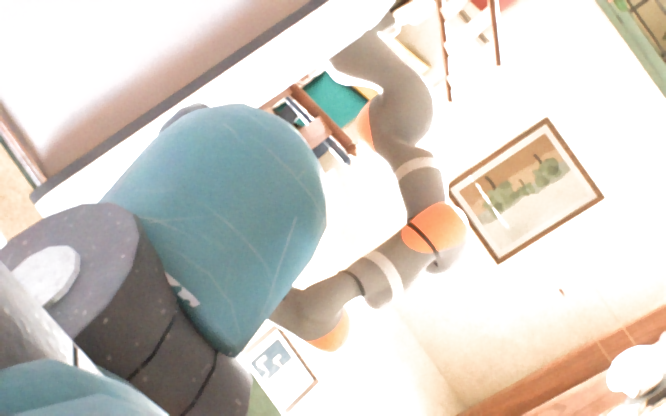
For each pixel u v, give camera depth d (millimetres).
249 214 116
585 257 7267
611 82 6894
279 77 1357
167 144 120
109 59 1059
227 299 115
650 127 6883
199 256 114
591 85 6944
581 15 6848
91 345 105
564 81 6999
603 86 6919
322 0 1073
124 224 113
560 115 7068
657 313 6547
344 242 7858
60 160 1045
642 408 4319
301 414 6677
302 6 1070
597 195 7102
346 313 2982
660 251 7075
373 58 3346
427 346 7874
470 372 7807
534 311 7503
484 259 7531
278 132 122
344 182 7756
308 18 1087
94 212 116
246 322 117
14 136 1036
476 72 4815
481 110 7250
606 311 7317
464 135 7340
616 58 6843
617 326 6742
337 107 7131
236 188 117
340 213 7835
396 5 6487
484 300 7615
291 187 120
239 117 121
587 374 6817
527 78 7080
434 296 7745
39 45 1051
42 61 1050
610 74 6883
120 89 1058
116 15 1063
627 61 6824
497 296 7572
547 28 6946
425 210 3106
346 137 2910
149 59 1064
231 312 115
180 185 116
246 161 118
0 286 50
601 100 6947
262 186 118
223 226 115
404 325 7873
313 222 122
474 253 7546
